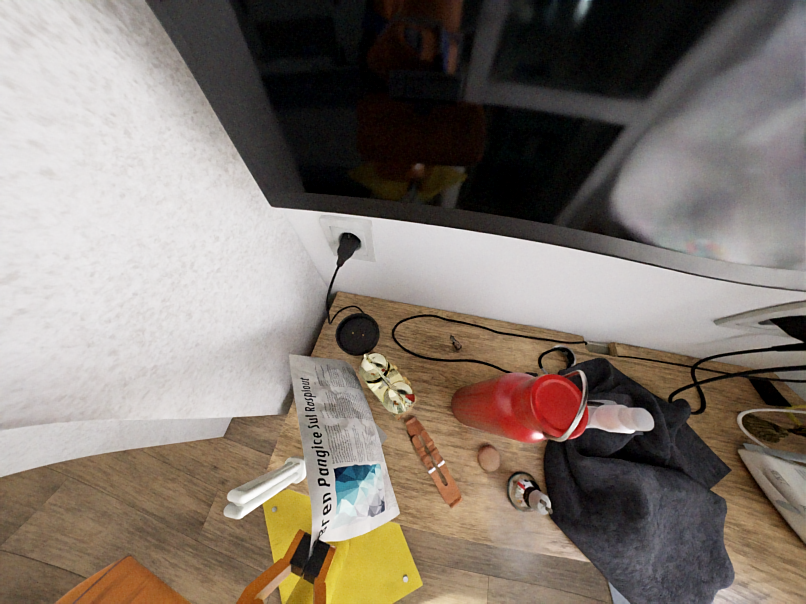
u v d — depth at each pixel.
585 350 0.391
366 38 0.056
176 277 0.160
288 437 0.326
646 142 0.061
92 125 0.096
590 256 0.233
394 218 0.123
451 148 0.082
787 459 0.275
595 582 0.577
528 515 0.267
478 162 0.084
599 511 0.234
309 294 0.391
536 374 0.363
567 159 0.074
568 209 0.092
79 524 0.662
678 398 0.335
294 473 0.268
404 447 0.318
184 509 0.693
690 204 0.073
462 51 0.055
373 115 0.077
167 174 0.136
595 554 0.222
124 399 0.133
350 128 0.083
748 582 0.226
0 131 0.078
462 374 0.375
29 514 0.682
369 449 0.211
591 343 0.418
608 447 0.262
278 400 0.346
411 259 0.319
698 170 0.063
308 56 0.062
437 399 0.354
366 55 0.060
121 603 0.071
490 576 0.602
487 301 0.378
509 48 0.052
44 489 0.716
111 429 0.447
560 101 0.059
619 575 0.212
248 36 0.059
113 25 0.097
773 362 0.328
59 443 0.368
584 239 0.104
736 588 0.223
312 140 0.090
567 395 0.151
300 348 0.393
